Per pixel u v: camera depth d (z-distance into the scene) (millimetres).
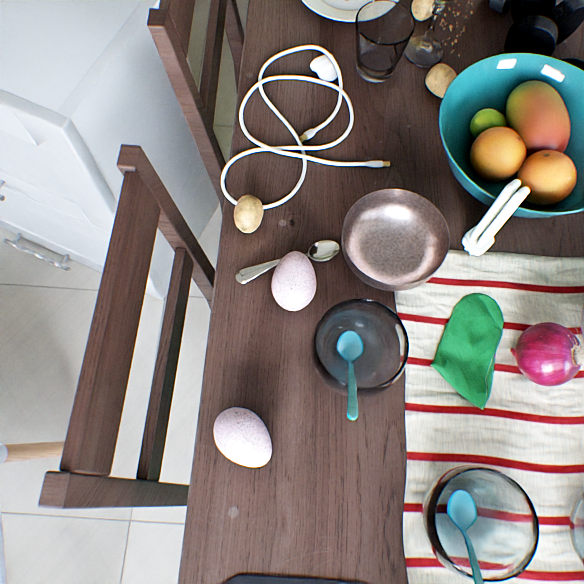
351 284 737
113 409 595
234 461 620
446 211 782
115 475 1357
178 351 814
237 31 1174
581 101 789
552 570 618
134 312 641
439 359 693
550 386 661
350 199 785
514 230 774
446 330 712
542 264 755
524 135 759
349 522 631
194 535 621
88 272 1550
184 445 1389
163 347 772
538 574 616
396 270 737
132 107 969
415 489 644
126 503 638
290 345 705
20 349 1465
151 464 721
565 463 660
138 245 644
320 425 669
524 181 738
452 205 786
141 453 720
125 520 1323
